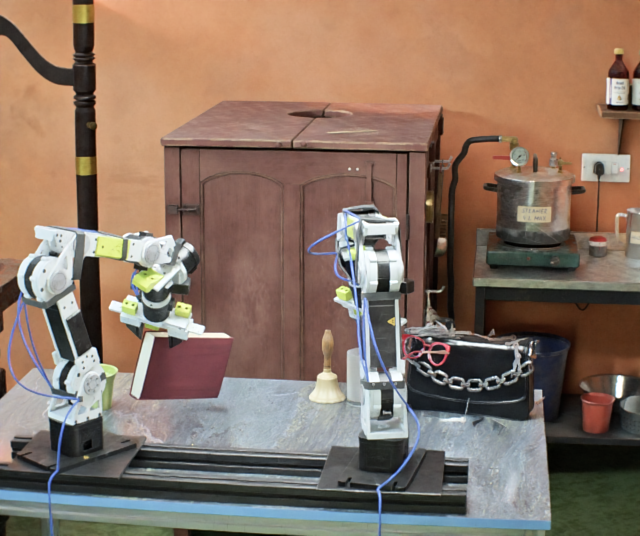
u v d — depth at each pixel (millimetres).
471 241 4939
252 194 3975
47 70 4239
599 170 4790
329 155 3913
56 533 3502
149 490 2658
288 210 3963
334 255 3984
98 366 2730
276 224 3985
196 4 4872
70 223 5110
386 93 4860
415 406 3165
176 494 2652
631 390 4906
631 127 4779
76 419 2697
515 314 4978
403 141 3884
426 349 3130
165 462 2804
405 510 2603
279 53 4875
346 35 4832
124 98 4980
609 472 4772
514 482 2745
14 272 4031
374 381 2626
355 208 2860
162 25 4904
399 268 2640
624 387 4923
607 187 4836
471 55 4794
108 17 4921
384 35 4816
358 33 4826
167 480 2648
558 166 4841
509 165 4862
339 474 2665
